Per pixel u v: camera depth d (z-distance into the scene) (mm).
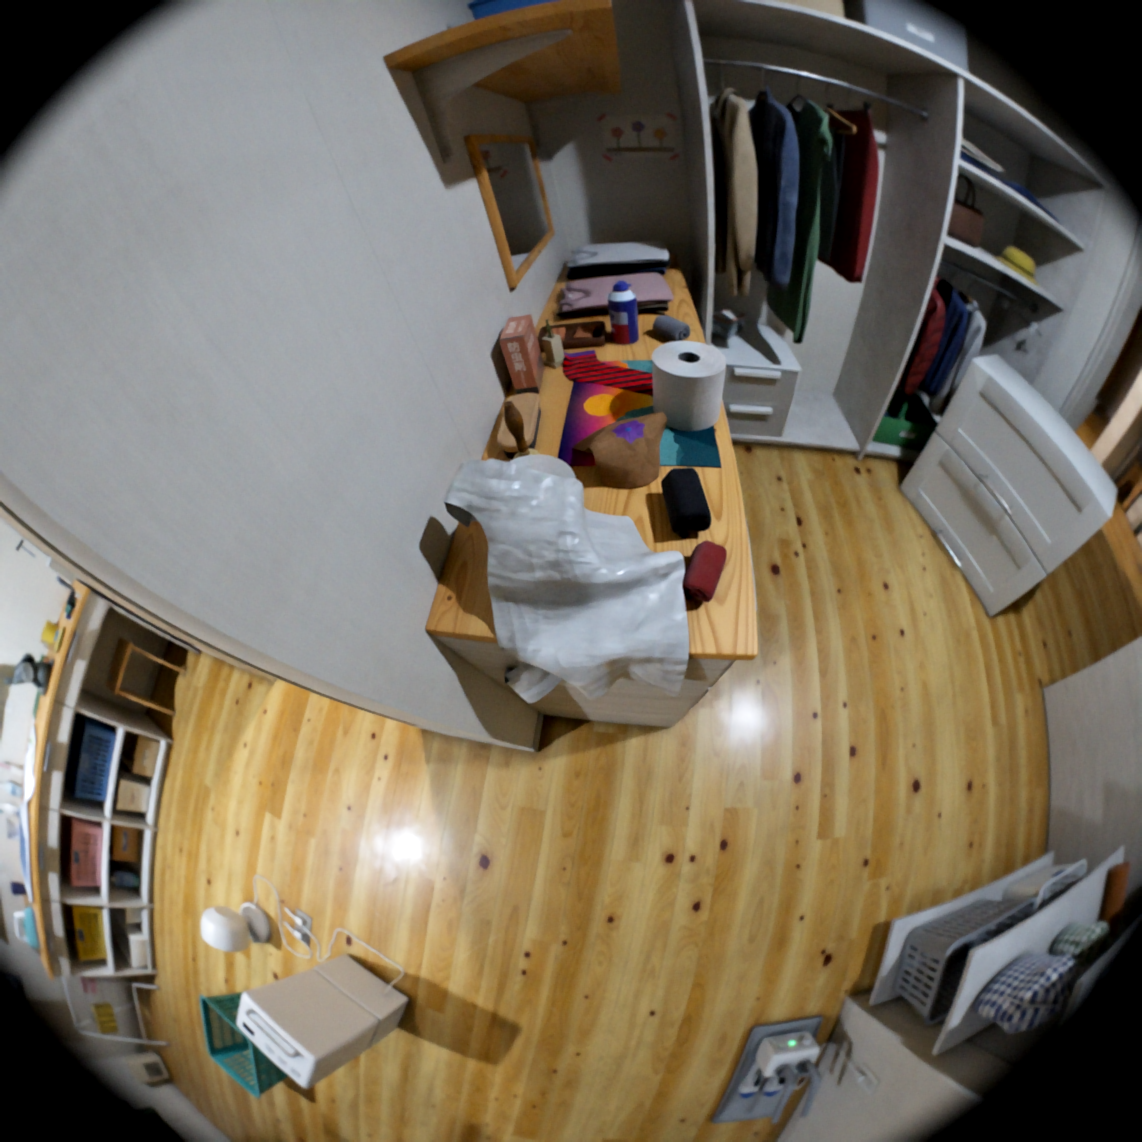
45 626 834
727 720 1071
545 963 765
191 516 196
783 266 829
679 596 448
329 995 542
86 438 106
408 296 412
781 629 1173
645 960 724
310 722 1325
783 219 694
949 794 695
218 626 222
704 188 733
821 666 1075
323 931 853
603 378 738
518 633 490
